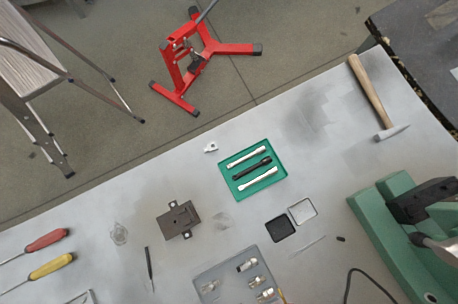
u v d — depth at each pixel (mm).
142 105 1612
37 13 1726
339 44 1685
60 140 1572
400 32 801
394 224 647
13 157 1553
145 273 676
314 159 730
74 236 694
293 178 720
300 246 686
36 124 1009
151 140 1570
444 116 753
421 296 619
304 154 733
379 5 1732
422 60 784
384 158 730
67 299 666
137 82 1641
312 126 748
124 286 670
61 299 666
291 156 732
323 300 662
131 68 1659
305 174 722
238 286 666
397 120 750
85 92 1629
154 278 673
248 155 711
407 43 794
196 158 732
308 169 725
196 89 1631
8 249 690
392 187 665
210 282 649
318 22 1715
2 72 950
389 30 803
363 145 737
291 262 679
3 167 1543
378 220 649
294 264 678
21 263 683
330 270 675
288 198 710
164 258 682
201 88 1632
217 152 735
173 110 1605
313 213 699
